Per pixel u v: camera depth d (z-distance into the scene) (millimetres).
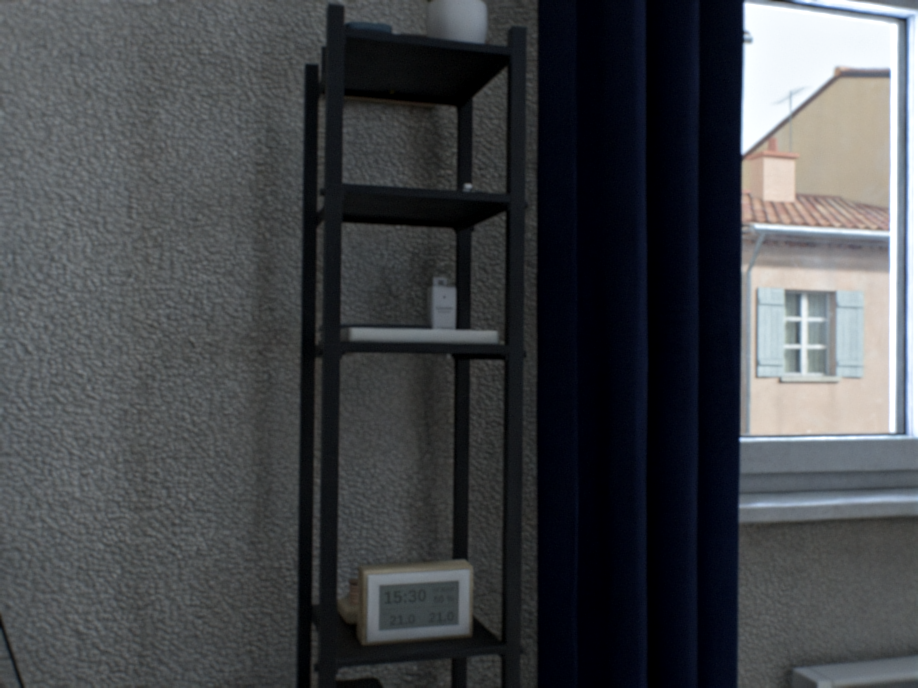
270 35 1411
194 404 1374
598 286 1312
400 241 1466
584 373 1333
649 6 1313
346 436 1438
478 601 1497
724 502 1273
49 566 1315
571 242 1269
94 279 1336
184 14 1375
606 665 1288
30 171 1313
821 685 1565
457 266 1402
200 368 1377
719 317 1279
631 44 1209
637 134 1201
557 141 1302
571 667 1252
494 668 1504
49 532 1315
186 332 1371
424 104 1461
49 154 1320
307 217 1330
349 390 1440
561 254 1289
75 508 1325
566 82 1287
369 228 1452
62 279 1323
